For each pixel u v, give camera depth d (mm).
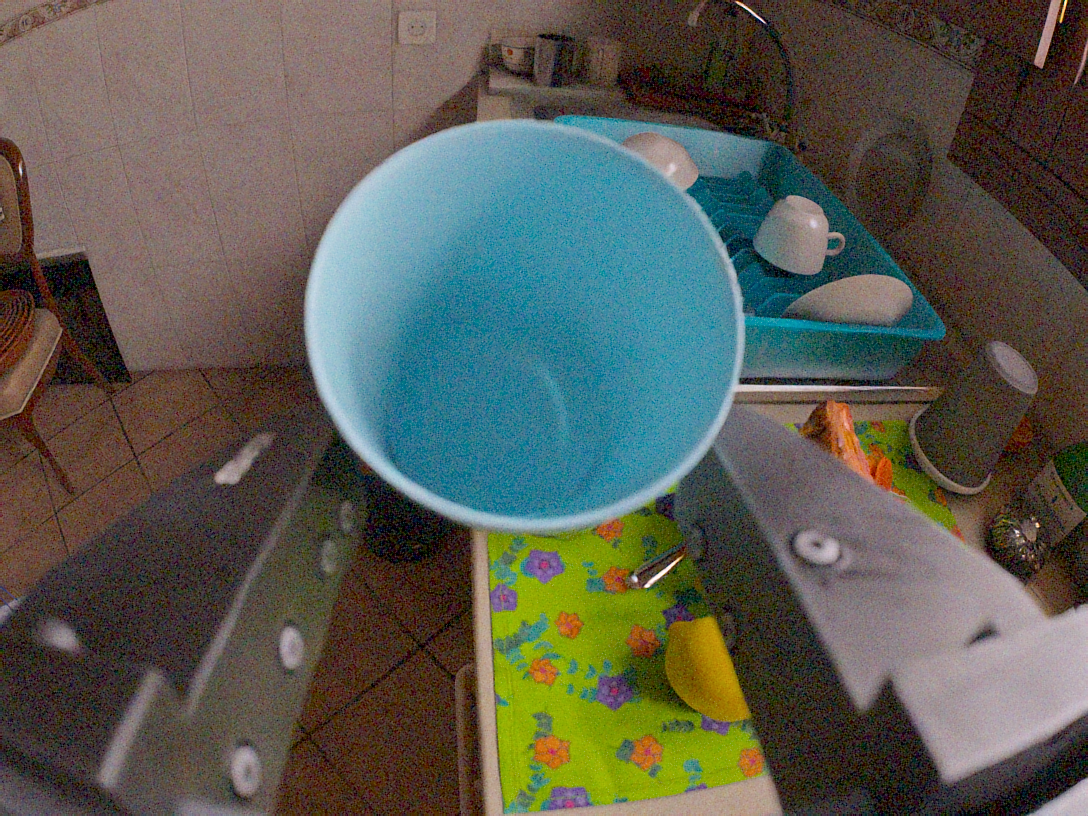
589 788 271
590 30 1100
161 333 1567
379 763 995
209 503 73
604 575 368
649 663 327
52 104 952
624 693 313
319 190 1322
